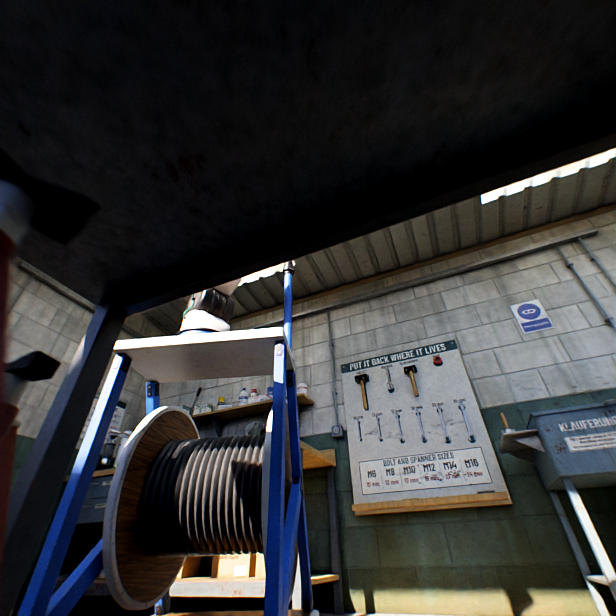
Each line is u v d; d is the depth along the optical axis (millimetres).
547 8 399
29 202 219
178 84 452
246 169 554
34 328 2861
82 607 2640
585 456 1585
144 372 1090
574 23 411
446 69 447
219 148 524
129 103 469
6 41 410
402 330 3004
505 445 1971
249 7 391
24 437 2585
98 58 426
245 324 3907
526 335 2539
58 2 383
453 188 542
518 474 2094
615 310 2383
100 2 384
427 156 544
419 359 2760
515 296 2747
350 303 3413
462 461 2234
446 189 547
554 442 1663
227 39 414
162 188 577
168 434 1111
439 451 2324
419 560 2057
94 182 565
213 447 1045
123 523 852
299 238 638
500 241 3106
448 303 2965
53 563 689
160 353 993
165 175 558
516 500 2027
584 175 2688
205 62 433
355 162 549
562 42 426
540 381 2328
